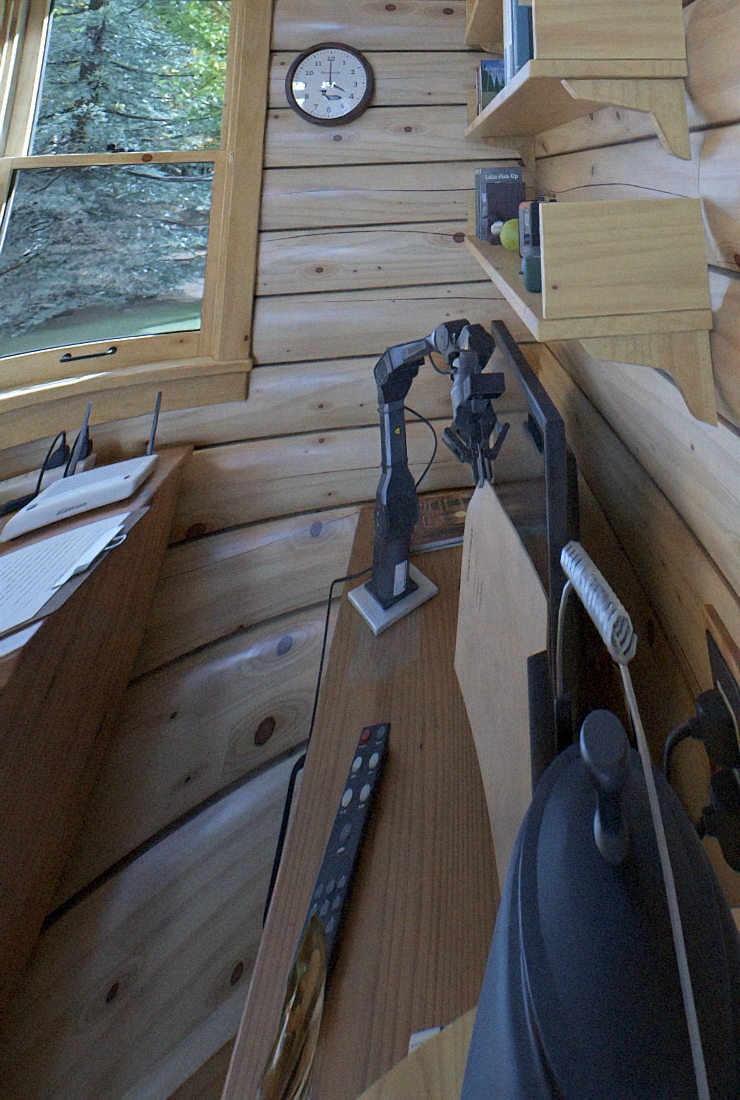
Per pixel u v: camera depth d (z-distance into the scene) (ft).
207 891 5.484
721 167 2.610
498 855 3.245
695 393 2.595
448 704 3.946
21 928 5.004
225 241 6.193
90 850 5.450
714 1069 1.504
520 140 6.582
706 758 3.037
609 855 1.612
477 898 3.357
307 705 5.641
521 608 3.227
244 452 5.887
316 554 5.789
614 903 1.575
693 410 2.581
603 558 4.262
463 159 6.812
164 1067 5.432
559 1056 1.501
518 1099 1.517
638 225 2.656
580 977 1.536
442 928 3.315
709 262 2.830
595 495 4.674
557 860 1.629
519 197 5.841
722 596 2.746
